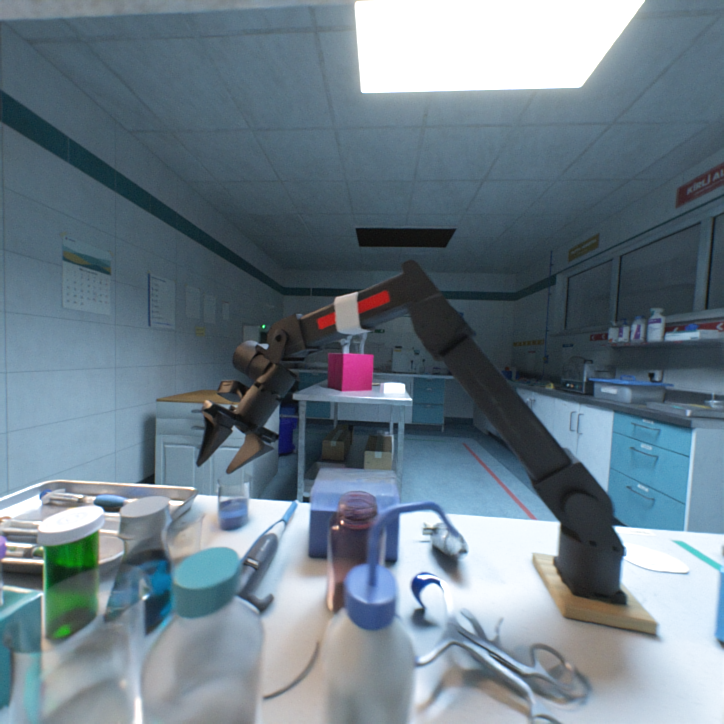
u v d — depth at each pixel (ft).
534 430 1.130
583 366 8.384
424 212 10.108
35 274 5.117
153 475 7.979
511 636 0.960
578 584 1.089
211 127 6.604
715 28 4.308
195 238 9.365
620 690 0.813
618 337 8.518
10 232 4.755
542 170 7.652
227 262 11.318
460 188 8.602
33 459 5.197
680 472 5.274
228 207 10.283
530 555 1.364
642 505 6.000
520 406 1.146
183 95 5.796
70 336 5.732
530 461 1.138
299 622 0.981
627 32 4.404
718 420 5.103
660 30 4.361
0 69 4.555
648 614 1.011
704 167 6.995
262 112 6.136
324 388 7.586
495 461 11.161
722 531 5.083
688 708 0.776
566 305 12.692
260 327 12.943
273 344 1.568
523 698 0.785
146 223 7.435
